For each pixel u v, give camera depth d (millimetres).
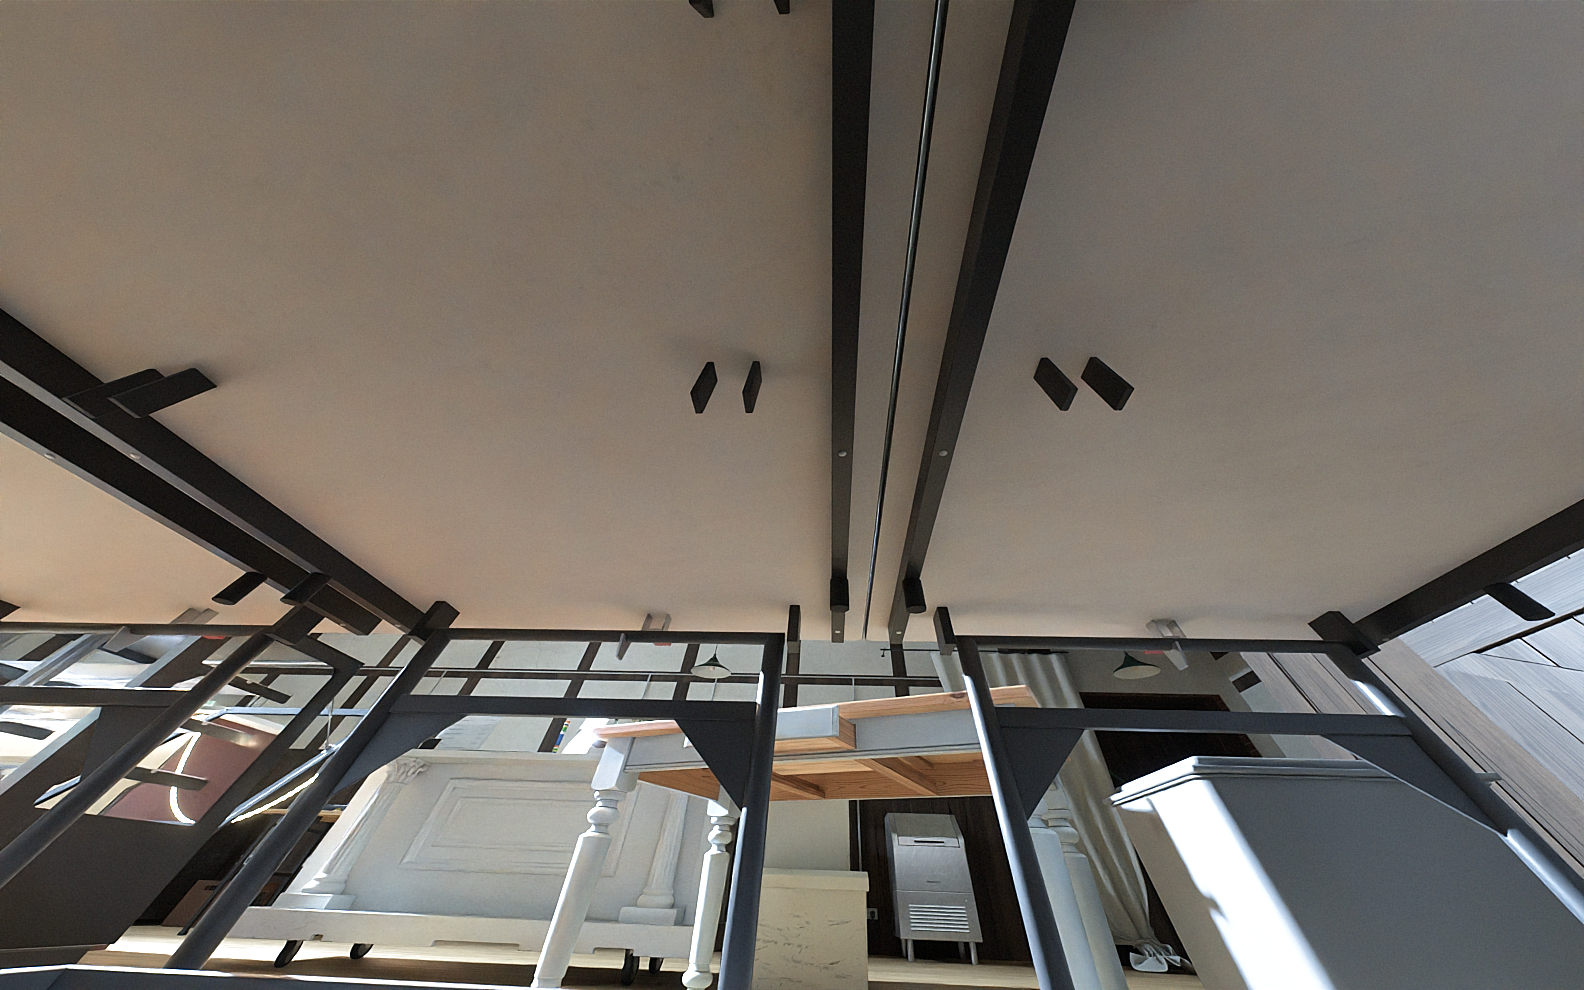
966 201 335
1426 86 282
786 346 427
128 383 449
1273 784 729
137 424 505
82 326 433
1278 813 699
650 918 1951
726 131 309
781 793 1814
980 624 827
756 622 848
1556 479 521
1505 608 1322
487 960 2355
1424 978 566
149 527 678
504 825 2355
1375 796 712
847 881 1989
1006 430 493
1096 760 4216
